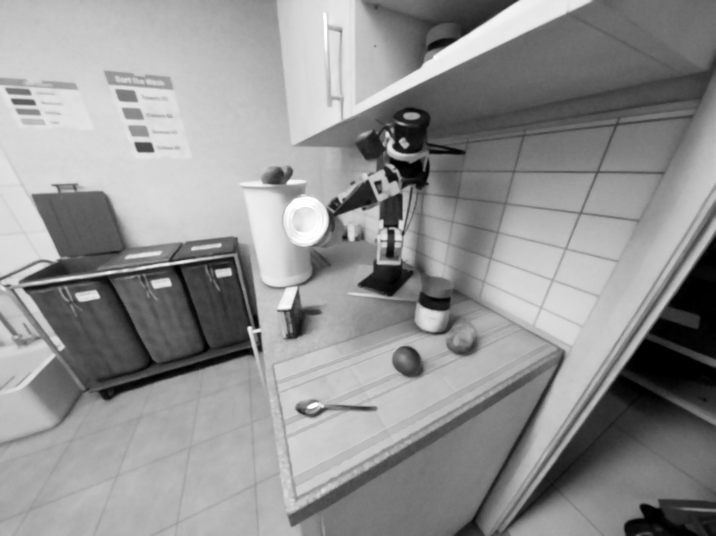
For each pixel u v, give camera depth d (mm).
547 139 454
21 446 1115
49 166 1165
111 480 991
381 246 687
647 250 357
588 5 167
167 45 1179
